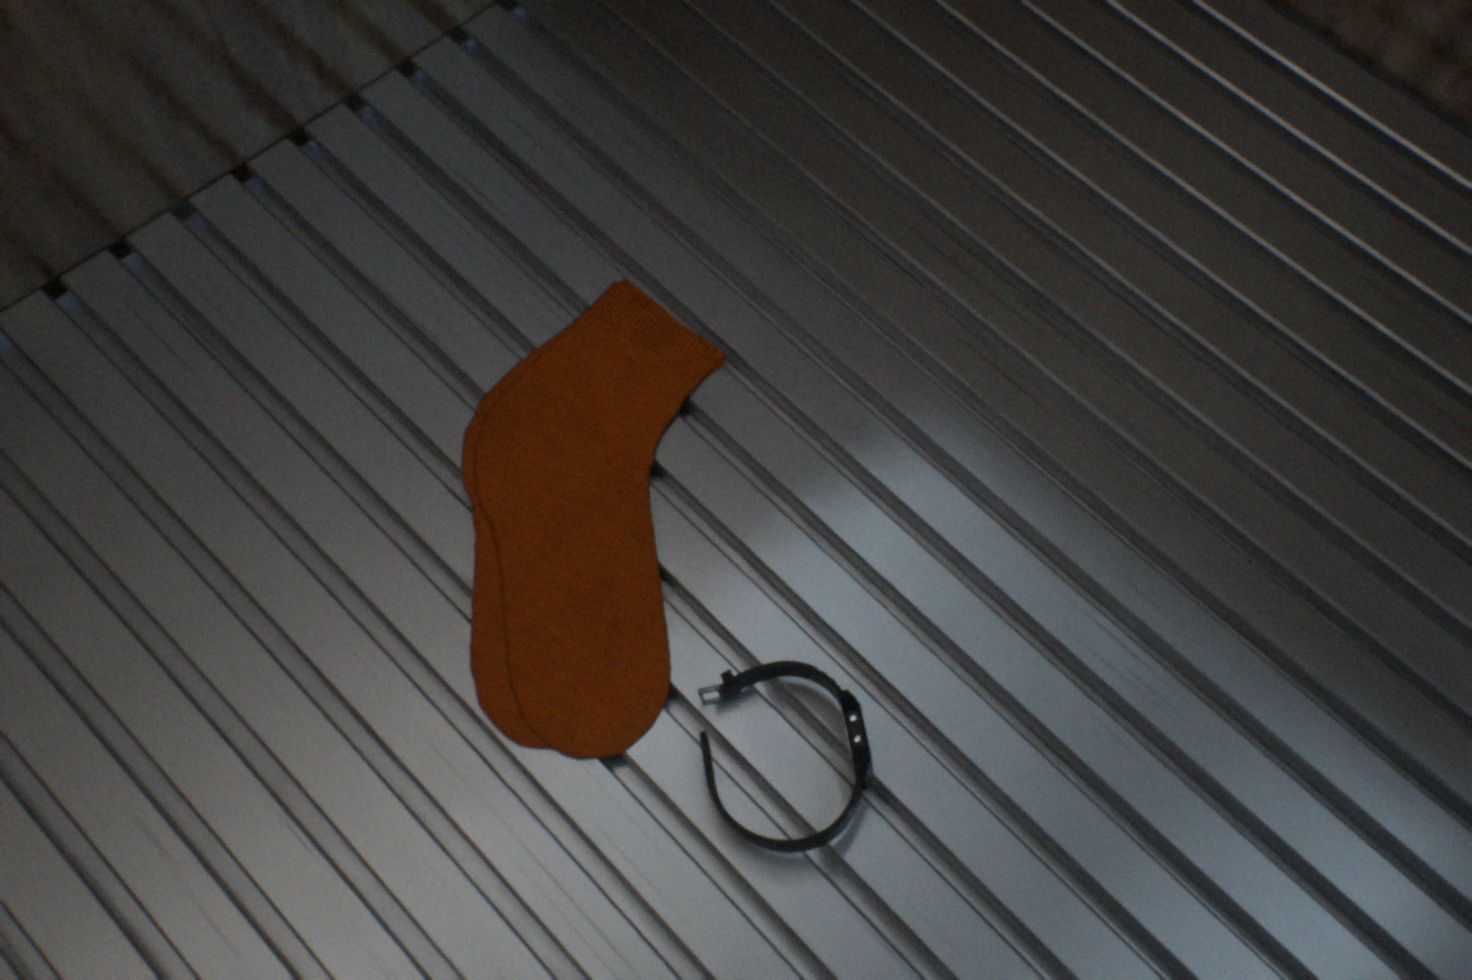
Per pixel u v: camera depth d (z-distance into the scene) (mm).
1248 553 683
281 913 583
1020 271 736
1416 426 704
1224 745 628
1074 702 634
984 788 627
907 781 615
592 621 637
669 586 663
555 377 692
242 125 728
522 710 618
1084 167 767
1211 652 647
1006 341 718
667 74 800
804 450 685
